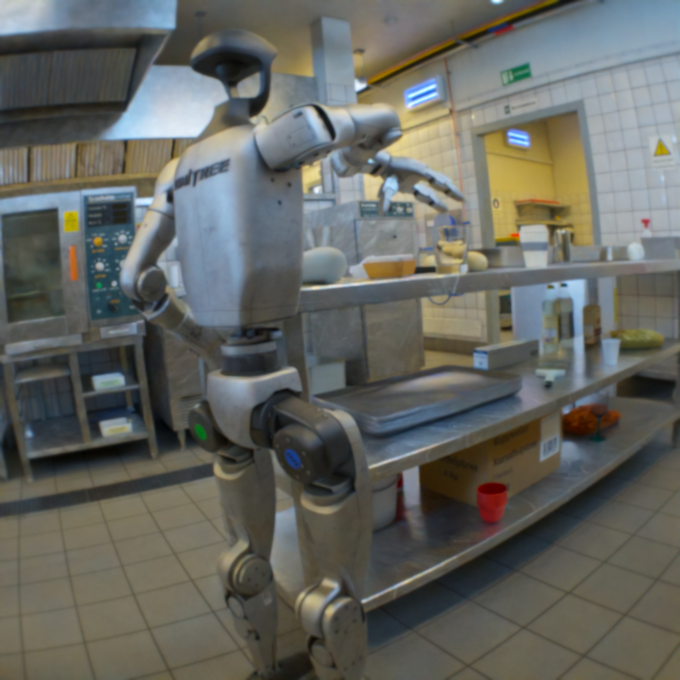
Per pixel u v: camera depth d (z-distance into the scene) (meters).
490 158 6.498
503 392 1.389
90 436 2.403
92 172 4.451
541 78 3.625
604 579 1.221
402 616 1.230
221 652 1.095
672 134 2.823
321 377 3.208
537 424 1.515
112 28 1.861
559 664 0.924
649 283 3.217
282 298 0.751
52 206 2.170
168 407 2.714
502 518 1.342
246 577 0.883
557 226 7.215
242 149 0.666
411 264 1.199
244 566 0.888
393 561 1.190
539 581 1.292
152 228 0.811
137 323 2.461
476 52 4.177
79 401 2.365
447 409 1.271
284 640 1.153
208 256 0.732
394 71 4.873
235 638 1.158
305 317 3.952
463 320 4.882
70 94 2.670
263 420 0.743
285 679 0.972
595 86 3.263
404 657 1.055
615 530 1.476
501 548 1.517
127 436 2.515
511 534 1.294
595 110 3.321
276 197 0.704
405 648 1.090
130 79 2.873
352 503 0.746
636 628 0.967
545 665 0.933
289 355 0.902
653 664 0.816
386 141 0.791
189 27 3.653
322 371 3.207
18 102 2.504
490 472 1.396
